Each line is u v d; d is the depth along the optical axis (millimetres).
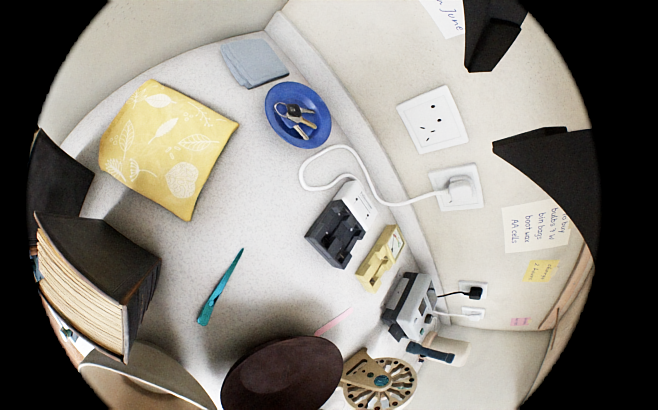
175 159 153
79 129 87
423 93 203
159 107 142
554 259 150
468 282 366
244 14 175
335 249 254
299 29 228
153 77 148
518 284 251
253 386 181
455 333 521
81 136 92
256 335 203
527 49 56
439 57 156
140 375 52
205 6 115
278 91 236
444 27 121
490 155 191
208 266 184
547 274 172
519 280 245
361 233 286
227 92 210
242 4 150
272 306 221
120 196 132
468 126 191
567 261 115
